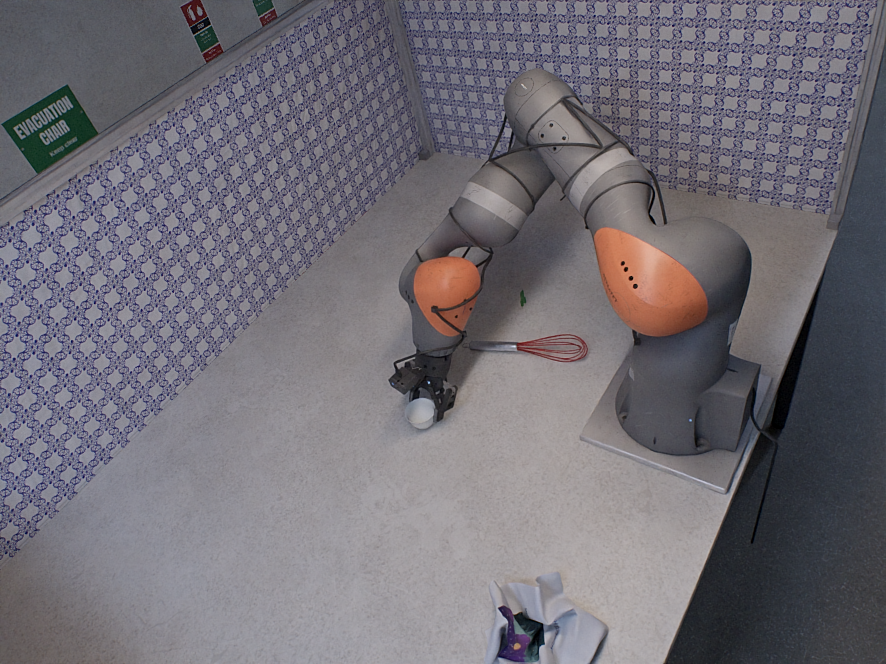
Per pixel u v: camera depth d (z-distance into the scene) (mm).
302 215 1903
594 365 1482
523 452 1364
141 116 1400
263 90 1673
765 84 1522
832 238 1594
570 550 1196
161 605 1297
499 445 1389
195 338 1713
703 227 1032
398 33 1983
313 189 1910
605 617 1102
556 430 1384
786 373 2030
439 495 1336
